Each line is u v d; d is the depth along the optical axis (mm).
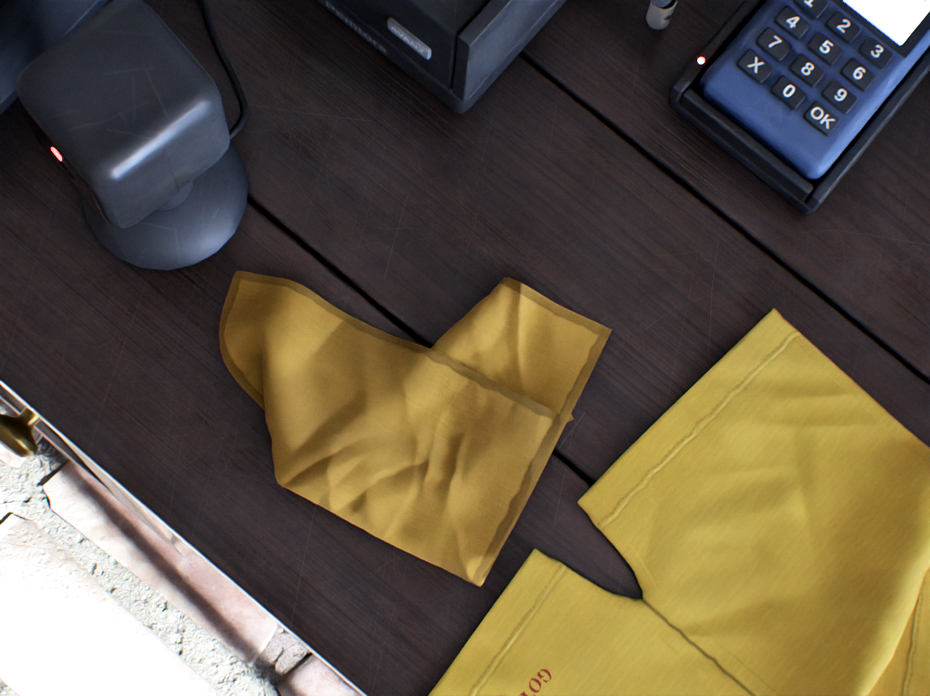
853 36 958
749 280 972
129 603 1838
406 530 929
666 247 974
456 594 931
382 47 972
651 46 997
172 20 990
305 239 967
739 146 964
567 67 993
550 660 923
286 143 978
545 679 921
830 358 964
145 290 958
